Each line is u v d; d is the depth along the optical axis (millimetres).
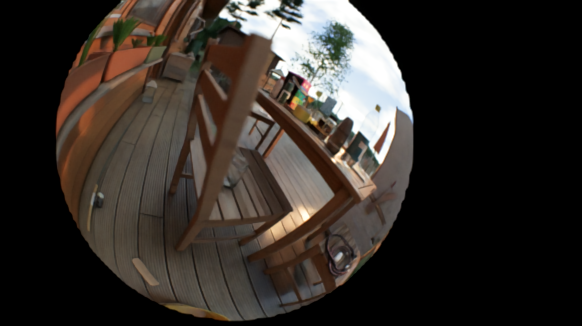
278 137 1714
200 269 531
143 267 353
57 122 75
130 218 574
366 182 510
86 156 541
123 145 945
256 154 851
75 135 371
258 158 823
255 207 517
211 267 567
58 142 94
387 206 544
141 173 861
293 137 707
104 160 730
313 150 585
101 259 159
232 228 860
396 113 623
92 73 245
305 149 626
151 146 1113
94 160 663
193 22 3638
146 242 519
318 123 730
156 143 1172
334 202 410
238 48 220
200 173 534
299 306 244
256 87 196
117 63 428
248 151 837
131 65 617
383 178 724
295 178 1790
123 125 1104
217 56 342
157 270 408
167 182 927
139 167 890
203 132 394
